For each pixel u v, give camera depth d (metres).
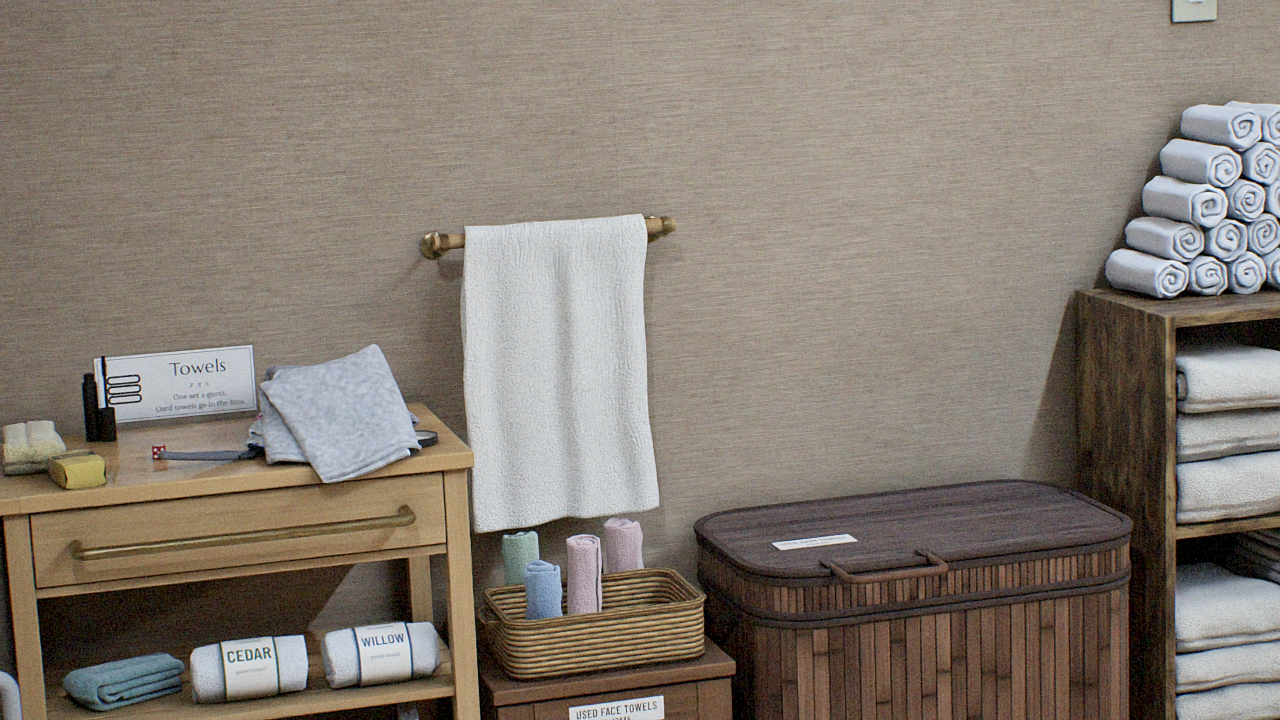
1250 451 3.136
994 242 3.250
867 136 3.173
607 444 3.055
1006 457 3.309
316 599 3.064
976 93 3.207
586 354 3.013
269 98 2.944
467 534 2.764
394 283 3.026
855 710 2.910
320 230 2.988
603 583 3.009
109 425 2.874
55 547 2.630
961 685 2.945
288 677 2.761
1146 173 3.298
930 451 3.274
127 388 2.951
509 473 3.022
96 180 2.901
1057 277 3.286
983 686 2.955
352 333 3.021
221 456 2.719
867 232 3.196
